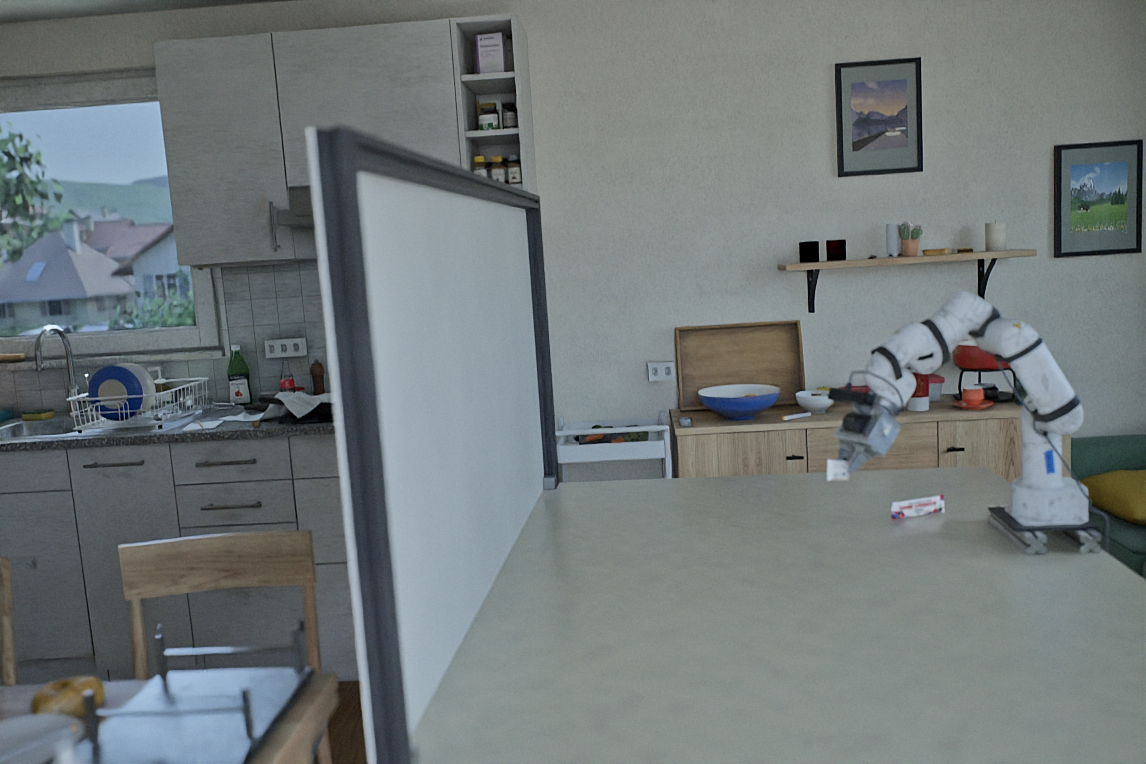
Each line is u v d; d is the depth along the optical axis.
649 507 2.634
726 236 3.604
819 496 2.635
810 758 1.319
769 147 3.554
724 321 3.647
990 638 1.663
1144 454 3.455
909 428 3.246
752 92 3.531
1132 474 3.249
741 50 3.513
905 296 3.602
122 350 3.803
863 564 2.074
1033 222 3.544
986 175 3.530
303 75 3.246
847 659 1.617
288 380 3.554
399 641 1.284
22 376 3.800
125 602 3.284
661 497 2.730
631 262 3.634
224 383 3.764
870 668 1.579
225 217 3.323
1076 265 3.557
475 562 1.944
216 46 3.248
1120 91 3.469
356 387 1.220
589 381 3.702
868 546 2.191
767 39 3.503
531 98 3.571
